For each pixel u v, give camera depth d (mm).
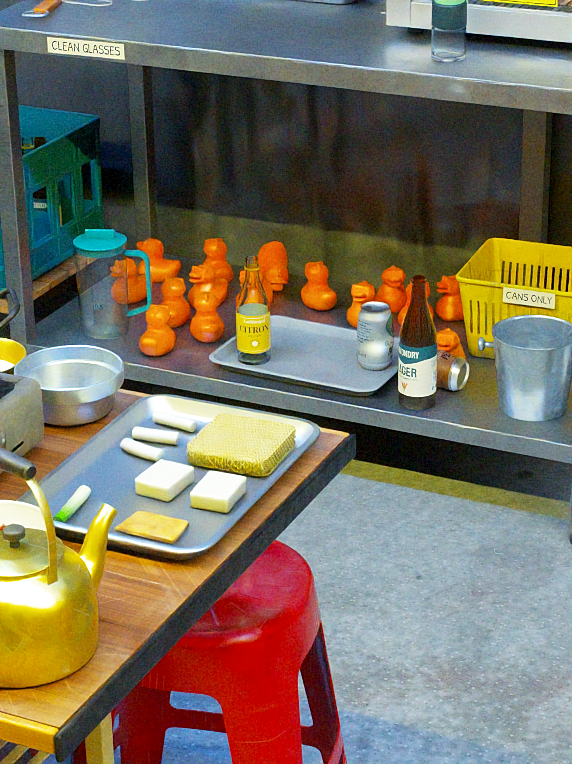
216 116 4191
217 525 1994
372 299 3833
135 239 4403
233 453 2096
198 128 4215
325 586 3315
